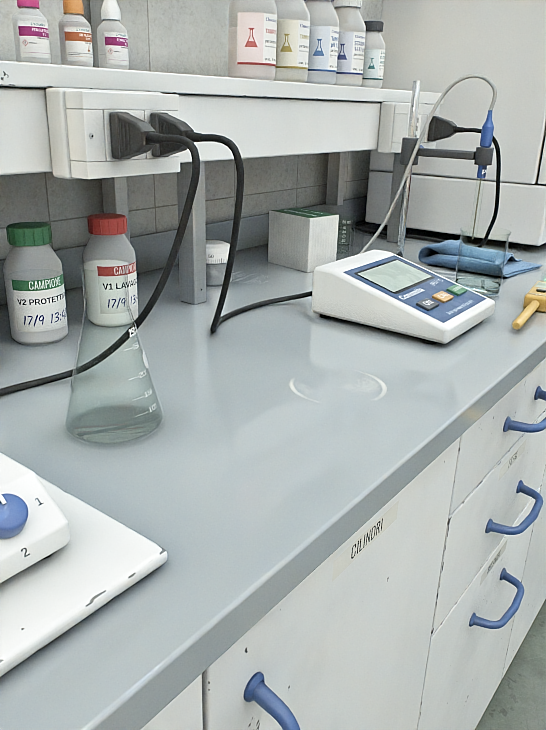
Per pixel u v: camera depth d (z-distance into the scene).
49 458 0.506
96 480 0.479
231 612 0.362
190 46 1.041
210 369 0.684
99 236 0.807
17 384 0.619
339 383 0.658
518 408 0.864
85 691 0.307
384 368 0.699
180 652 0.333
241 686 0.439
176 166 0.684
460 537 0.790
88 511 0.418
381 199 1.457
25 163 0.603
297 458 0.516
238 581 0.381
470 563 0.861
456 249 1.129
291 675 0.498
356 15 1.010
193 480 0.482
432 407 0.611
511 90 1.231
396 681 0.723
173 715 0.381
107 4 0.666
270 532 0.426
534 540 1.206
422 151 0.987
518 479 0.970
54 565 0.369
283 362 0.708
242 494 0.466
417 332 0.772
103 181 0.948
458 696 1.005
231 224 1.208
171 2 0.991
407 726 0.807
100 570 0.366
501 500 0.915
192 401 0.610
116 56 0.678
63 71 0.606
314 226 1.072
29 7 0.607
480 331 0.825
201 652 0.348
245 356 0.722
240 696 0.441
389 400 0.623
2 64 0.559
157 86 0.696
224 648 0.366
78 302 0.899
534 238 1.279
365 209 1.587
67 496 0.434
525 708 1.361
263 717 0.477
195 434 0.549
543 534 1.270
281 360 0.714
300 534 0.424
